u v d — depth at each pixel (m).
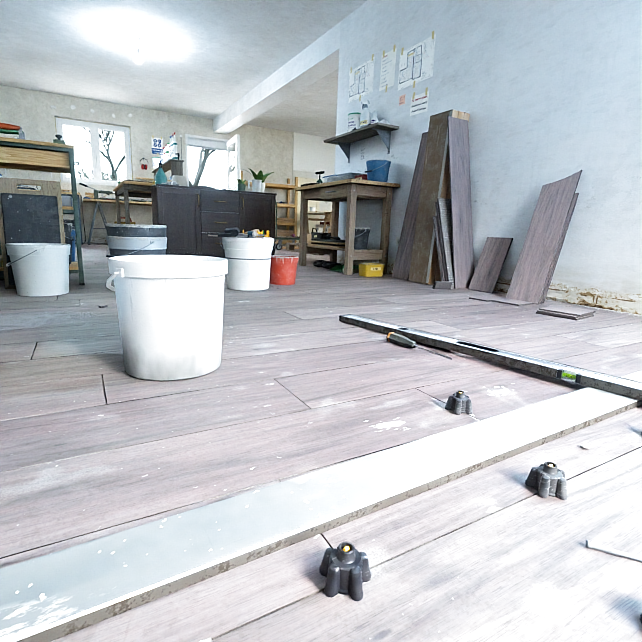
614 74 2.188
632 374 1.127
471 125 2.992
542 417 0.837
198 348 1.024
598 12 2.232
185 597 0.424
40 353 1.191
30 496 0.571
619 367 1.246
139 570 0.433
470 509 0.576
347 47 4.234
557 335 1.632
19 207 2.272
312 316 1.833
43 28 4.693
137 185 4.878
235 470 0.649
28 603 0.392
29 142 2.264
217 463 0.667
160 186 4.457
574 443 0.772
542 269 2.396
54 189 2.363
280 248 7.615
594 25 2.254
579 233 2.398
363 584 0.447
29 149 2.295
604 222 2.280
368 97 3.996
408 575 0.461
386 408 0.898
